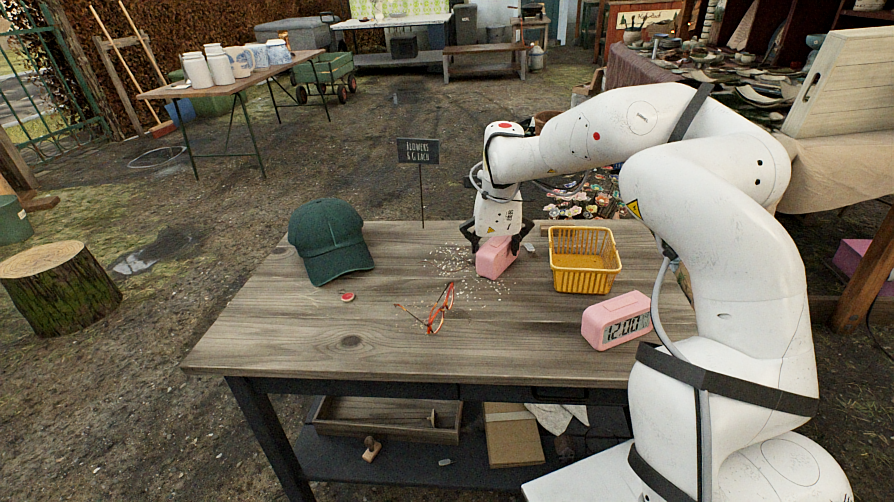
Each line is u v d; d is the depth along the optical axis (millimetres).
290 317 885
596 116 465
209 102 5317
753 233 331
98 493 1352
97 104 4461
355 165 3670
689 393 327
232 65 3283
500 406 1179
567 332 801
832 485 352
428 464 1076
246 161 3915
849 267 2007
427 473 1057
